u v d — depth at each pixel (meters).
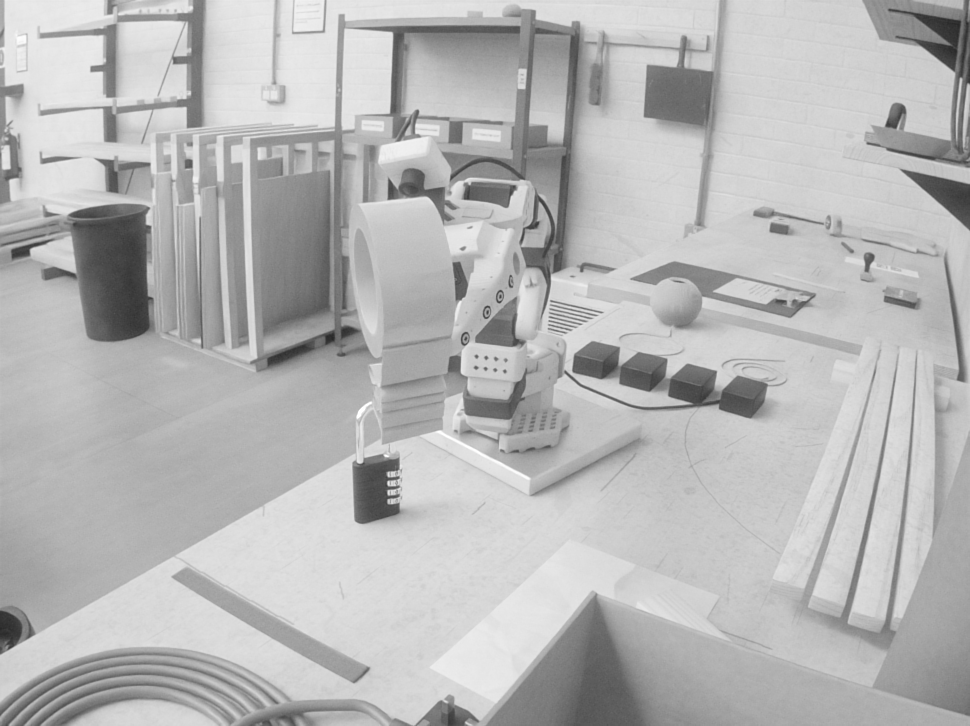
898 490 0.595
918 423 0.730
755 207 2.531
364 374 3.185
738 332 1.100
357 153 3.395
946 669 0.303
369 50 3.294
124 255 3.254
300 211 3.433
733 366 0.957
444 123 2.764
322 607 0.484
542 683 0.284
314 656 0.438
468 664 0.444
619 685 0.324
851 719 0.266
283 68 3.597
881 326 1.263
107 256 3.202
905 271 1.748
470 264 0.460
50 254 4.344
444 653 0.453
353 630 0.466
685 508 0.630
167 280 3.274
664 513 0.621
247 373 3.118
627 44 2.682
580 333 1.047
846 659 0.451
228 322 3.156
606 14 2.684
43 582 1.719
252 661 0.429
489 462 0.662
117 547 1.911
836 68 2.314
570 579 0.531
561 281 2.812
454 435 0.697
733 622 0.490
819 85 2.365
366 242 0.413
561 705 0.317
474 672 0.438
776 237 2.004
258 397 2.901
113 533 1.969
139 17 3.426
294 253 3.490
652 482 0.670
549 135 2.968
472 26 2.946
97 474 2.254
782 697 0.280
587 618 0.313
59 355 3.172
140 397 2.822
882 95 2.259
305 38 3.468
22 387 2.818
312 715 0.394
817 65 2.345
